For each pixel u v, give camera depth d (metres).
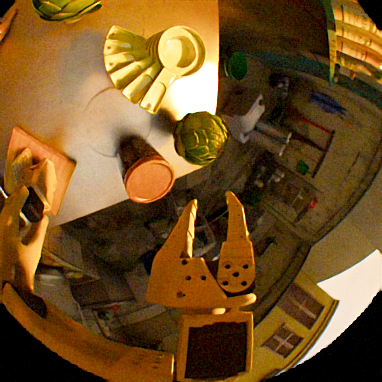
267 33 0.432
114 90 0.199
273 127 1.360
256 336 0.966
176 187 1.643
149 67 0.137
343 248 1.193
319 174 1.799
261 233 2.706
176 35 0.126
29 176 0.088
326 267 1.534
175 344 0.725
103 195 0.286
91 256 1.215
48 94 0.125
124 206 1.307
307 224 2.145
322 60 0.414
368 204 0.768
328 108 1.279
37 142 0.137
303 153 2.048
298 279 2.161
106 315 0.715
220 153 0.241
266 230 2.750
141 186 0.208
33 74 0.086
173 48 0.147
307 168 1.990
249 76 1.423
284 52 0.643
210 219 2.942
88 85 0.166
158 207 1.636
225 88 1.313
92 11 0.071
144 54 0.138
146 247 2.007
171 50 0.147
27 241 0.052
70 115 0.170
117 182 0.295
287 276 1.624
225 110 1.396
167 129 0.308
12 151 0.096
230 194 0.119
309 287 1.701
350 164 1.137
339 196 1.396
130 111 0.238
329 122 1.386
